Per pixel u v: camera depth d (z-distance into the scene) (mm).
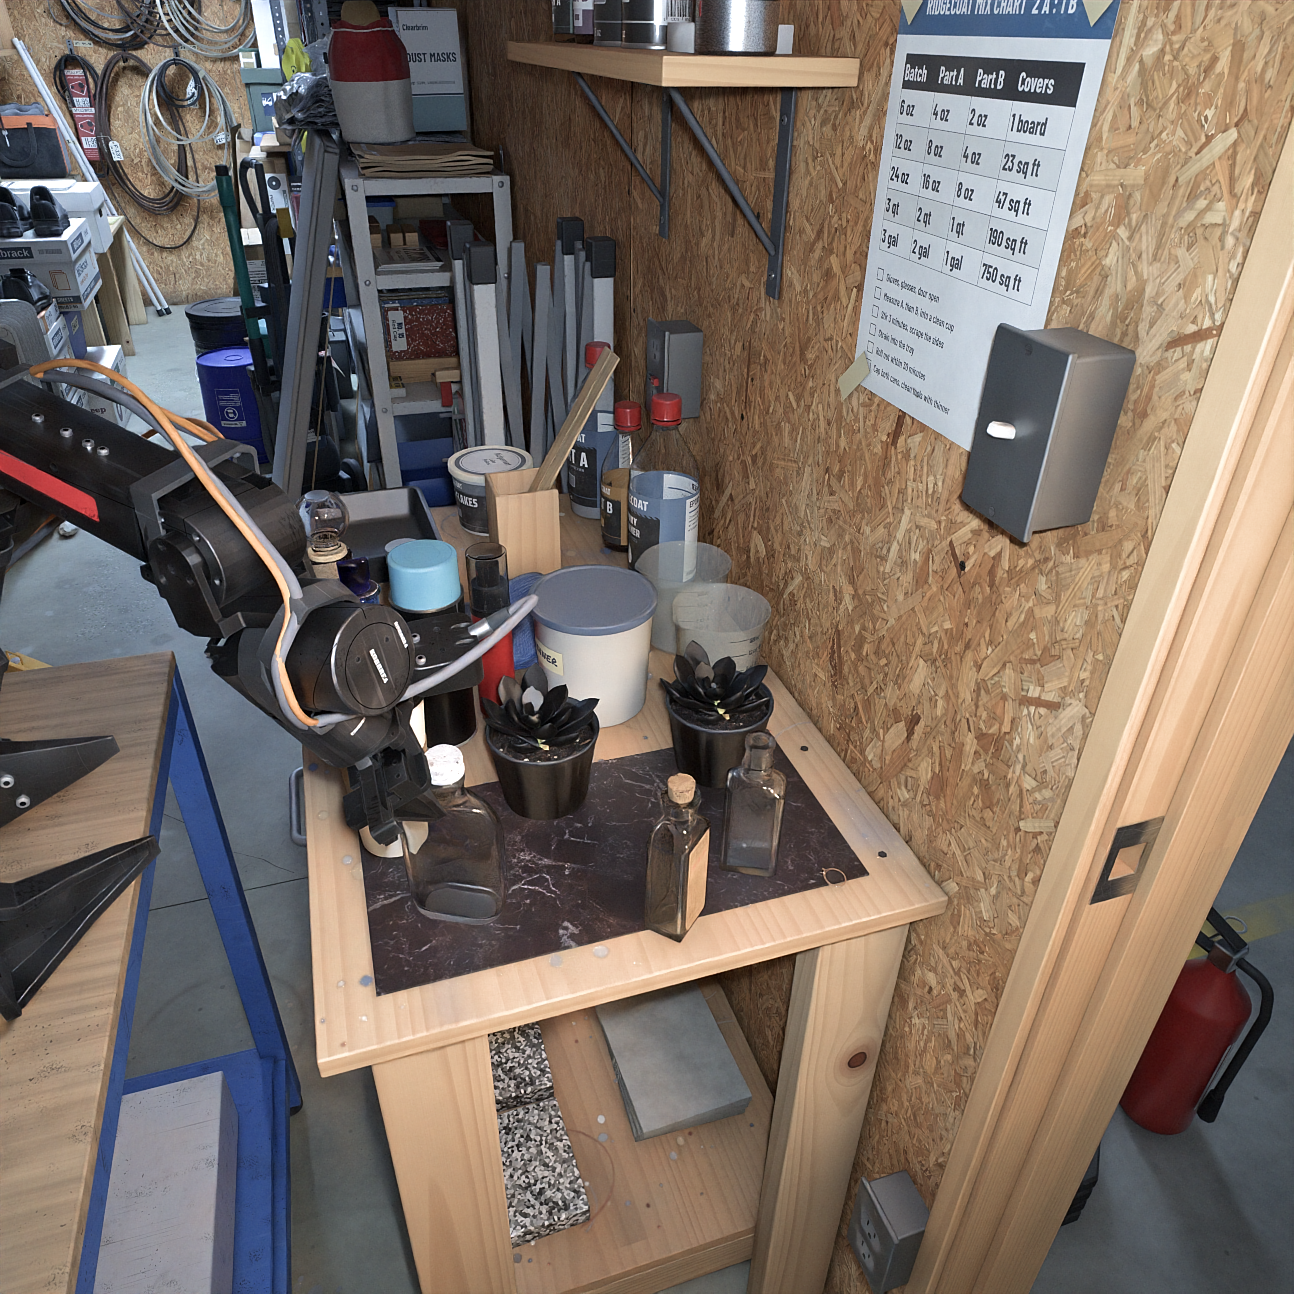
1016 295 608
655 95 1148
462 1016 691
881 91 716
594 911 772
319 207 2039
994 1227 878
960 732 747
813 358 879
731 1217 1158
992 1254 896
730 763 877
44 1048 647
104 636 2591
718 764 877
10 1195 566
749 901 783
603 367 1173
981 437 591
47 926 424
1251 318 447
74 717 952
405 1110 772
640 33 864
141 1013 1613
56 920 426
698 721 883
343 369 4180
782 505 989
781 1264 1140
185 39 4975
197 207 5355
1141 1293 1279
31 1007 674
